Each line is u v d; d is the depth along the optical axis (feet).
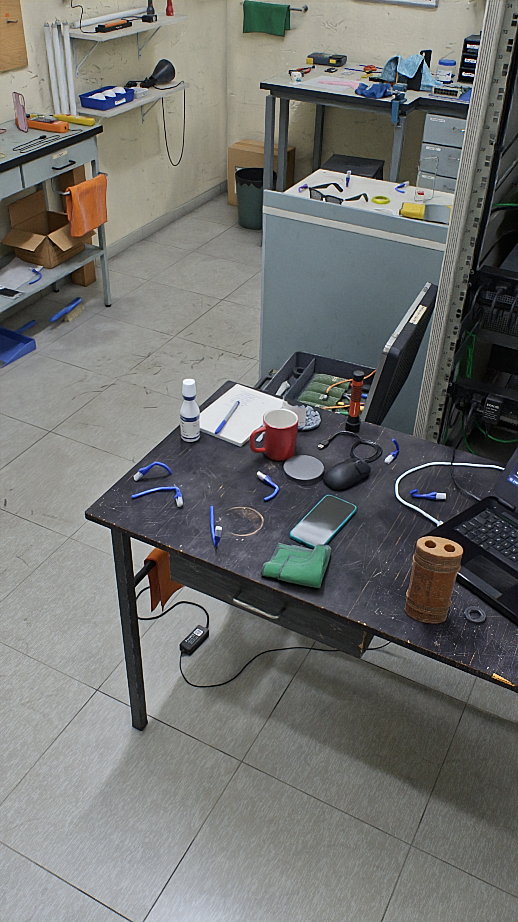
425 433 7.043
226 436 6.154
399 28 14.547
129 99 12.939
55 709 7.121
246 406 6.490
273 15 15.213
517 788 6.625
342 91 13.350
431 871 6.069
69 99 12.708
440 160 13.570
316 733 6.991
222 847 6.176
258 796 6.515
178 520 5.433
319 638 5.145
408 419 9.203
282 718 7.103
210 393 11.282
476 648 4.620
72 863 6.052
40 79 12.039
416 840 6.256
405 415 9.194
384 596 4.925
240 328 12.822
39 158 10.772
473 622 4.760
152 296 13.652
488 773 6.726
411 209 8.617
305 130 16.373
